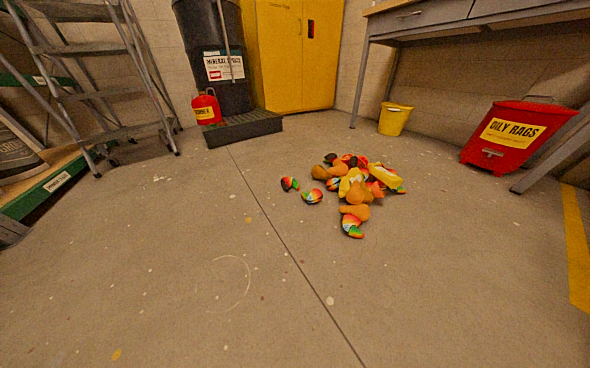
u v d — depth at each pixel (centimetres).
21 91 93.8
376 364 26.3
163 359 27.2
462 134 108.5
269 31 125.7
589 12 46.5
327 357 27.7
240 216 60.4
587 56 56.8
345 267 43.0
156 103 91.4
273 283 40.3
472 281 36.5
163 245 49.6
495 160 73.3
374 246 47.8
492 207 57.9
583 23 53.1
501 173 74.5
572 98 63.5
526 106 58.7
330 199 66.7
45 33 87.1
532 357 24.3
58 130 114.6
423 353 26.8
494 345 26.3
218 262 45.2
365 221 56.2
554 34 59.7
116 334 30.0
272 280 41.0
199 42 102.4
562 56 62.0
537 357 24.2
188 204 66.4
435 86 112.5
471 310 31.5
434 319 31.1
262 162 94.5
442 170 83.2
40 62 67.8
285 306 35.7
